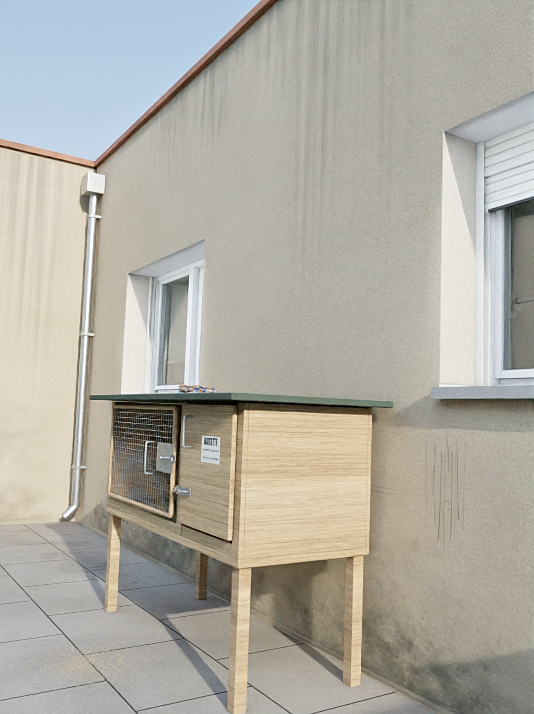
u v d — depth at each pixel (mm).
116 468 3505
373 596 2670
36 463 5942
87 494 5842
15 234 5954
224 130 4127
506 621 2138
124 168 5686
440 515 2407
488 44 2389
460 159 2589
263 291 3579
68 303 6176
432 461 2460
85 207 6313
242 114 3942
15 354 5897
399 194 2726
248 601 2336
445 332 2490
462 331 2540
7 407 5836
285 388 3325
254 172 3765
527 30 2250
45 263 6082
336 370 2988
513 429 2173
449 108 2527
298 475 2462
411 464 2549
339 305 3007
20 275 5957
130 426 3241
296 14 3515
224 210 4042
